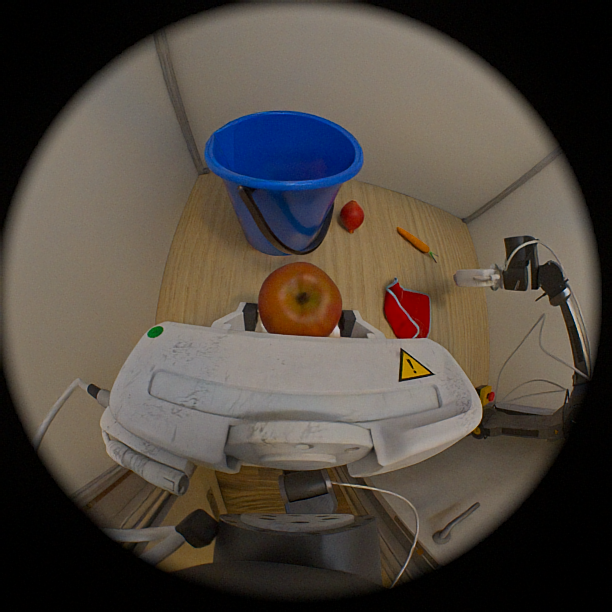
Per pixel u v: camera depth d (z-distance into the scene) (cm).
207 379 7.0
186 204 46.8
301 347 9.4
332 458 5.1
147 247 33.1
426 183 49.3
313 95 26.5
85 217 13.9
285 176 43.1
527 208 26.3
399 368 8.2
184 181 42.5
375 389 7.2
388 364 8.5
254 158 34.4
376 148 40.8
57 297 10.6
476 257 57.7
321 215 32.7
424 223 55.9
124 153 16.9
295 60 16.8
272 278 13.1
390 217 53.8
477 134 21.5
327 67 18.2
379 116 29.6
